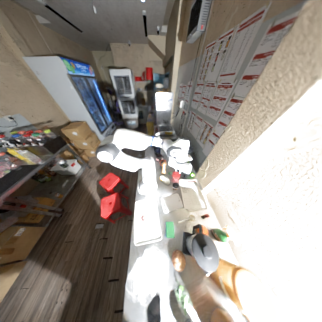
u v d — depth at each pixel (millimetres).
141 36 2228
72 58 2394
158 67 3132
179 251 501
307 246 306
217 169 653
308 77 237
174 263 460
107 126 2906
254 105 382
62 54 2104
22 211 862
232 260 496
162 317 362
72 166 1581
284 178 366
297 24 245
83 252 983
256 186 479
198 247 387
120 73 2206
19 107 1365
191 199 758
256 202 481
